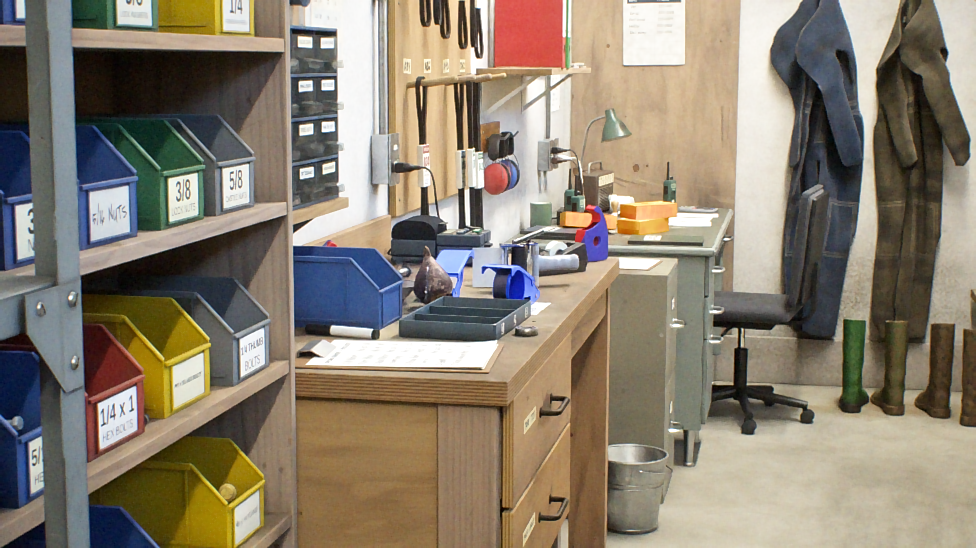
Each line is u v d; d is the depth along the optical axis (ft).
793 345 21.036
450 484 7.331
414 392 7.261
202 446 7.071
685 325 15.648
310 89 8.500
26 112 6.344
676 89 20.917
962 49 20.122
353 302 8.501
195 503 6.624
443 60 13.606
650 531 14.429
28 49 3.604
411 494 7.396
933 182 20.196
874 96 20.432
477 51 14.258
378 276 8.920
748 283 21.122
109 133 5.800
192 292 6.535
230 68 7.023
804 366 21.046
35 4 3.584
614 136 20.267
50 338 3.515
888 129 20.294
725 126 20.854
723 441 17.911
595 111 21.184
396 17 11.973
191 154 6.225
